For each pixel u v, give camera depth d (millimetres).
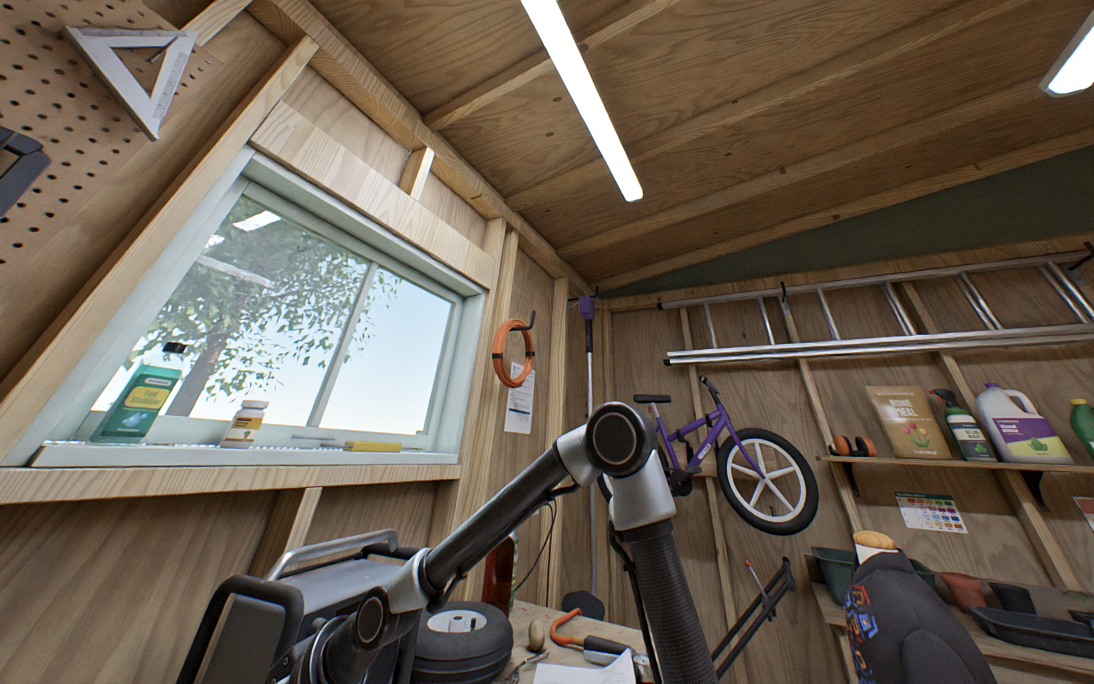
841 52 1379
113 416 545
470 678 654
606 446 327
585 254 2407
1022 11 1316
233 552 667
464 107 1312
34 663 474
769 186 1869
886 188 2134
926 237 2043
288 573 617
